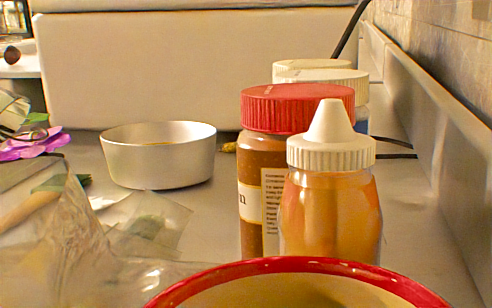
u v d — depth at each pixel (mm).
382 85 1201
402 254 403
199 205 512
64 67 711
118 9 676
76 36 693
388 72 1093
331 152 237
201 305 166
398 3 1353
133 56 692
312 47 656
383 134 764
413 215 475
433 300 148
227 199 526
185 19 665
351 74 384
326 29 646
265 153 307
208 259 403
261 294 175
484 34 509
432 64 804
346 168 240
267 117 304
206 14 661
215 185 567
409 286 156
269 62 670
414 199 513
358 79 372
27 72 764
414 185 552
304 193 247
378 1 2191
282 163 307
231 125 708
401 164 623
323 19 642
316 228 242
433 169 526
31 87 823
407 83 761
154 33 677
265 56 668
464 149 396
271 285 175
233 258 404
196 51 678
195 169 553
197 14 663
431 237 431
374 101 1014
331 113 243
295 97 297
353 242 240
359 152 240
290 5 646
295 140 252
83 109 730
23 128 862
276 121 302
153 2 663
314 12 642
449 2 686
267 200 318
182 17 666
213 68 683
